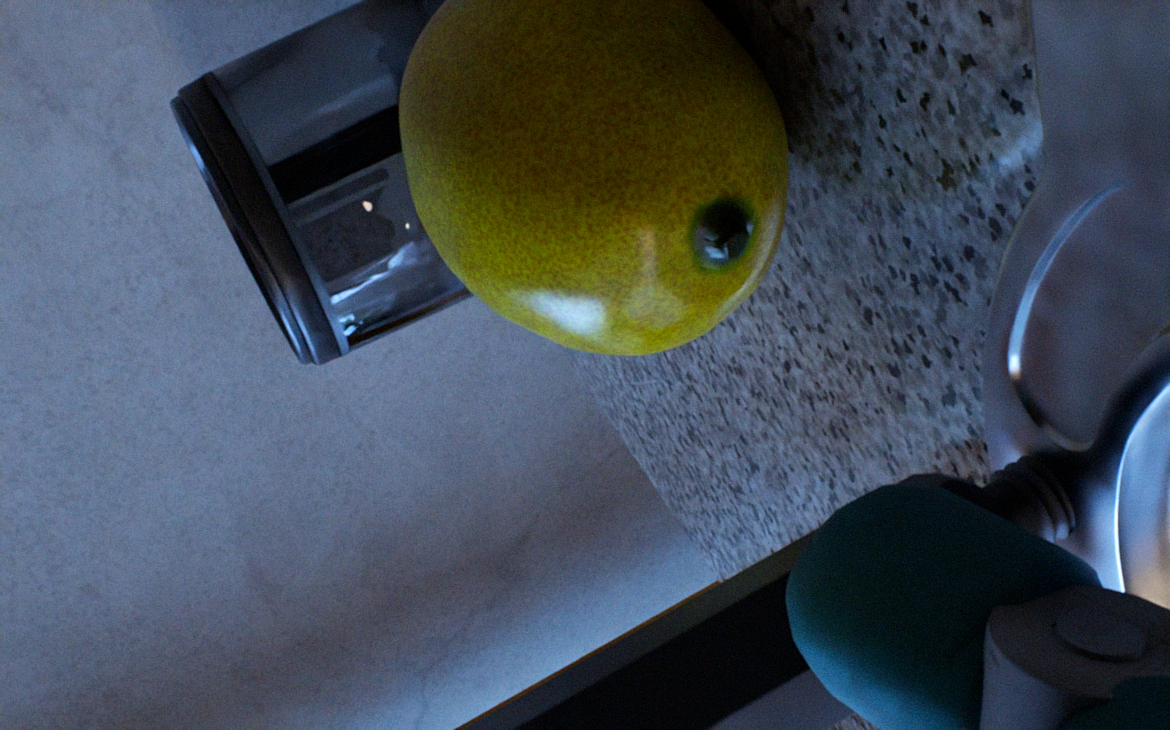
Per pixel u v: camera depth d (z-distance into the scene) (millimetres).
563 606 1058
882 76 242
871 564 118
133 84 554
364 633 940
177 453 720
